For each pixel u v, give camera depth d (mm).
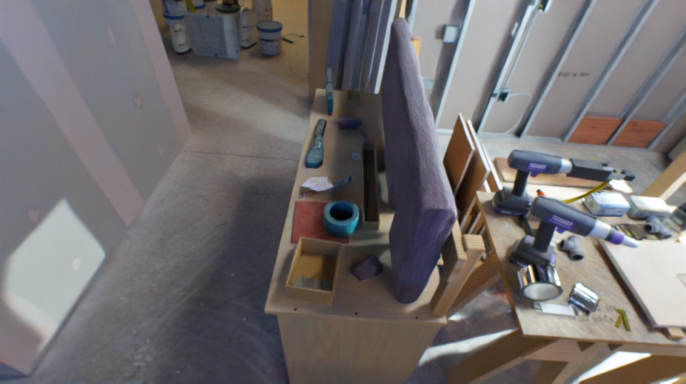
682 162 1609
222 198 2286
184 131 2630
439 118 2907
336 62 2702
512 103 2877
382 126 1502
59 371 1475
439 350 1652
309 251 981
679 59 2558
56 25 1438
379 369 1132
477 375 1363
